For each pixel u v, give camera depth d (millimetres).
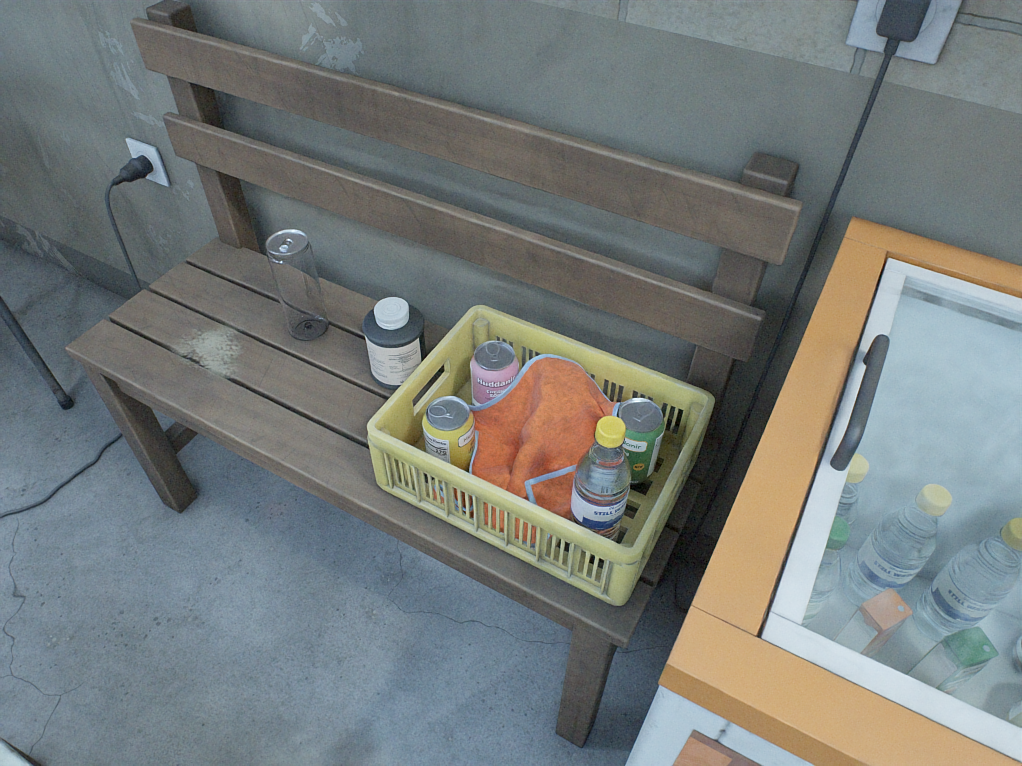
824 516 509
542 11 844
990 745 406
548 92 909
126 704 1222
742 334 883
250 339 1192
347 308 1244
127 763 1159
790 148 804
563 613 887
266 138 1231
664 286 896
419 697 1237
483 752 1178
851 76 726
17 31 1392
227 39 1126
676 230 835
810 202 832
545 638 1308
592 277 944
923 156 740
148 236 1650
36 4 1308
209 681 1251
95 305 1906
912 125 726
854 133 759
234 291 1273
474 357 988
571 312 1137
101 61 1321
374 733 1196
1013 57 647
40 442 1599
